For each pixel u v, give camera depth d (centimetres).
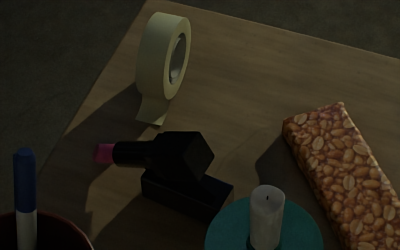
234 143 50.6
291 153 50.0
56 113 165.2
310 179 47.6
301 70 54.4
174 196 46.1
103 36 179.1
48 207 47.9
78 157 50.2
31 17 184.0
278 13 182.2
